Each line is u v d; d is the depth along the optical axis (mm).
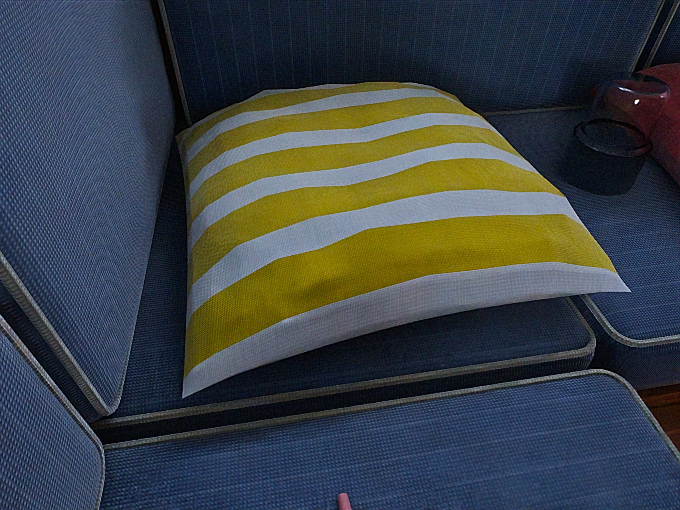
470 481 291
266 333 302
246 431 319
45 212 235
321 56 553
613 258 448
